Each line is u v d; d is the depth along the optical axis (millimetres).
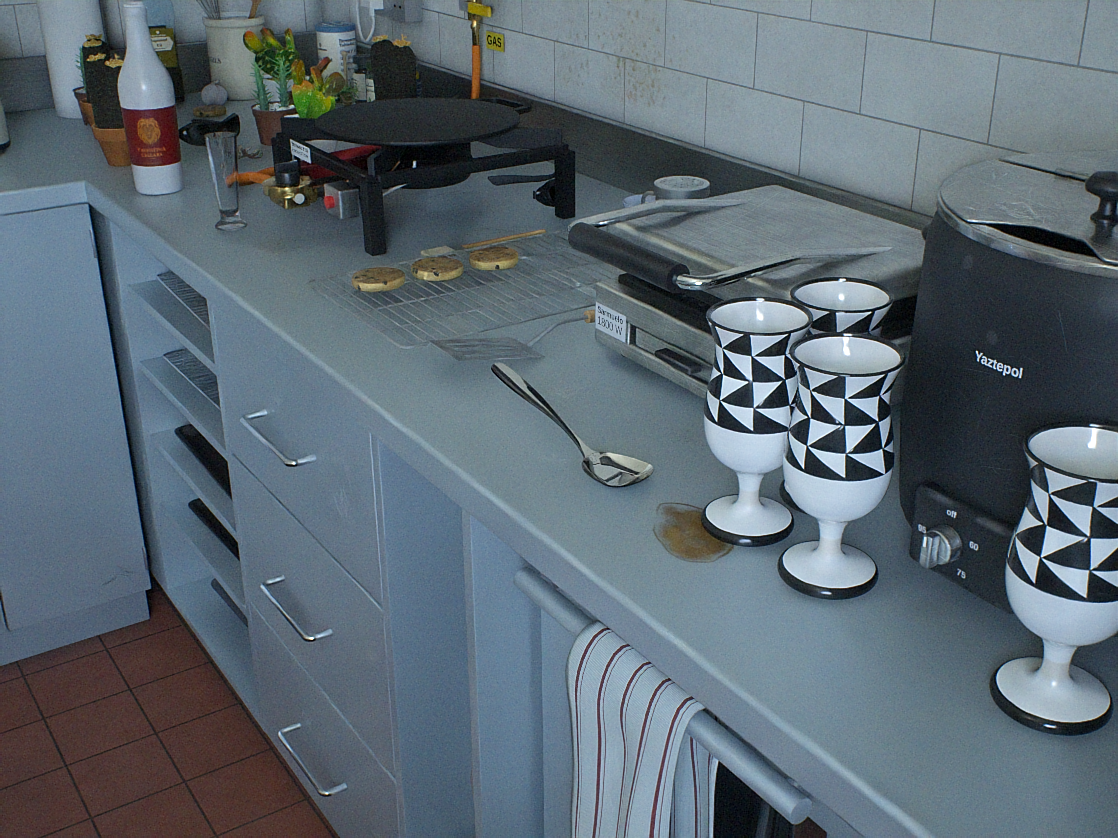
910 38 1544
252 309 1596
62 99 2562
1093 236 876
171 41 2636
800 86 1715
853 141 1659
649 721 1058
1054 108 1404
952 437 955
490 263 1661
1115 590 806
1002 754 840
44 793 2142
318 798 1943
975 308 911
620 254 1228
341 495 1552
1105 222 903
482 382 1387
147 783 2161
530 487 1171
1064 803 799
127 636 2543
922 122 1558
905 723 868
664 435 1267
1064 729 850
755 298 1060
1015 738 854
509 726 1393
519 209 1984
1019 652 940
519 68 2281
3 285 2162
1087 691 876
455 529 1519
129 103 2001
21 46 2608
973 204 948
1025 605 834
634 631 1001
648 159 2005
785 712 879
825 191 1700
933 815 790
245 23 2667
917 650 943
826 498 964
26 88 2627
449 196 2053
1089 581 804
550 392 1362
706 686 935
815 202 1435
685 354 1327
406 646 1540
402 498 1461
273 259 1770
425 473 1265
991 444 922
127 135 2034
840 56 1643
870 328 1050
